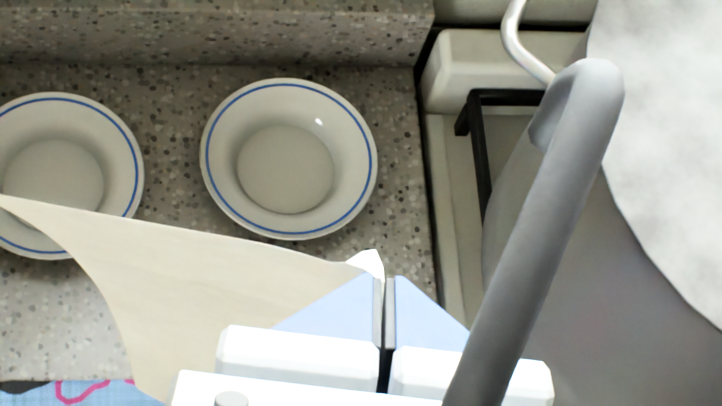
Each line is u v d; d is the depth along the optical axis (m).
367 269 0.286
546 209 0.104
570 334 0.641
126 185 0.731
